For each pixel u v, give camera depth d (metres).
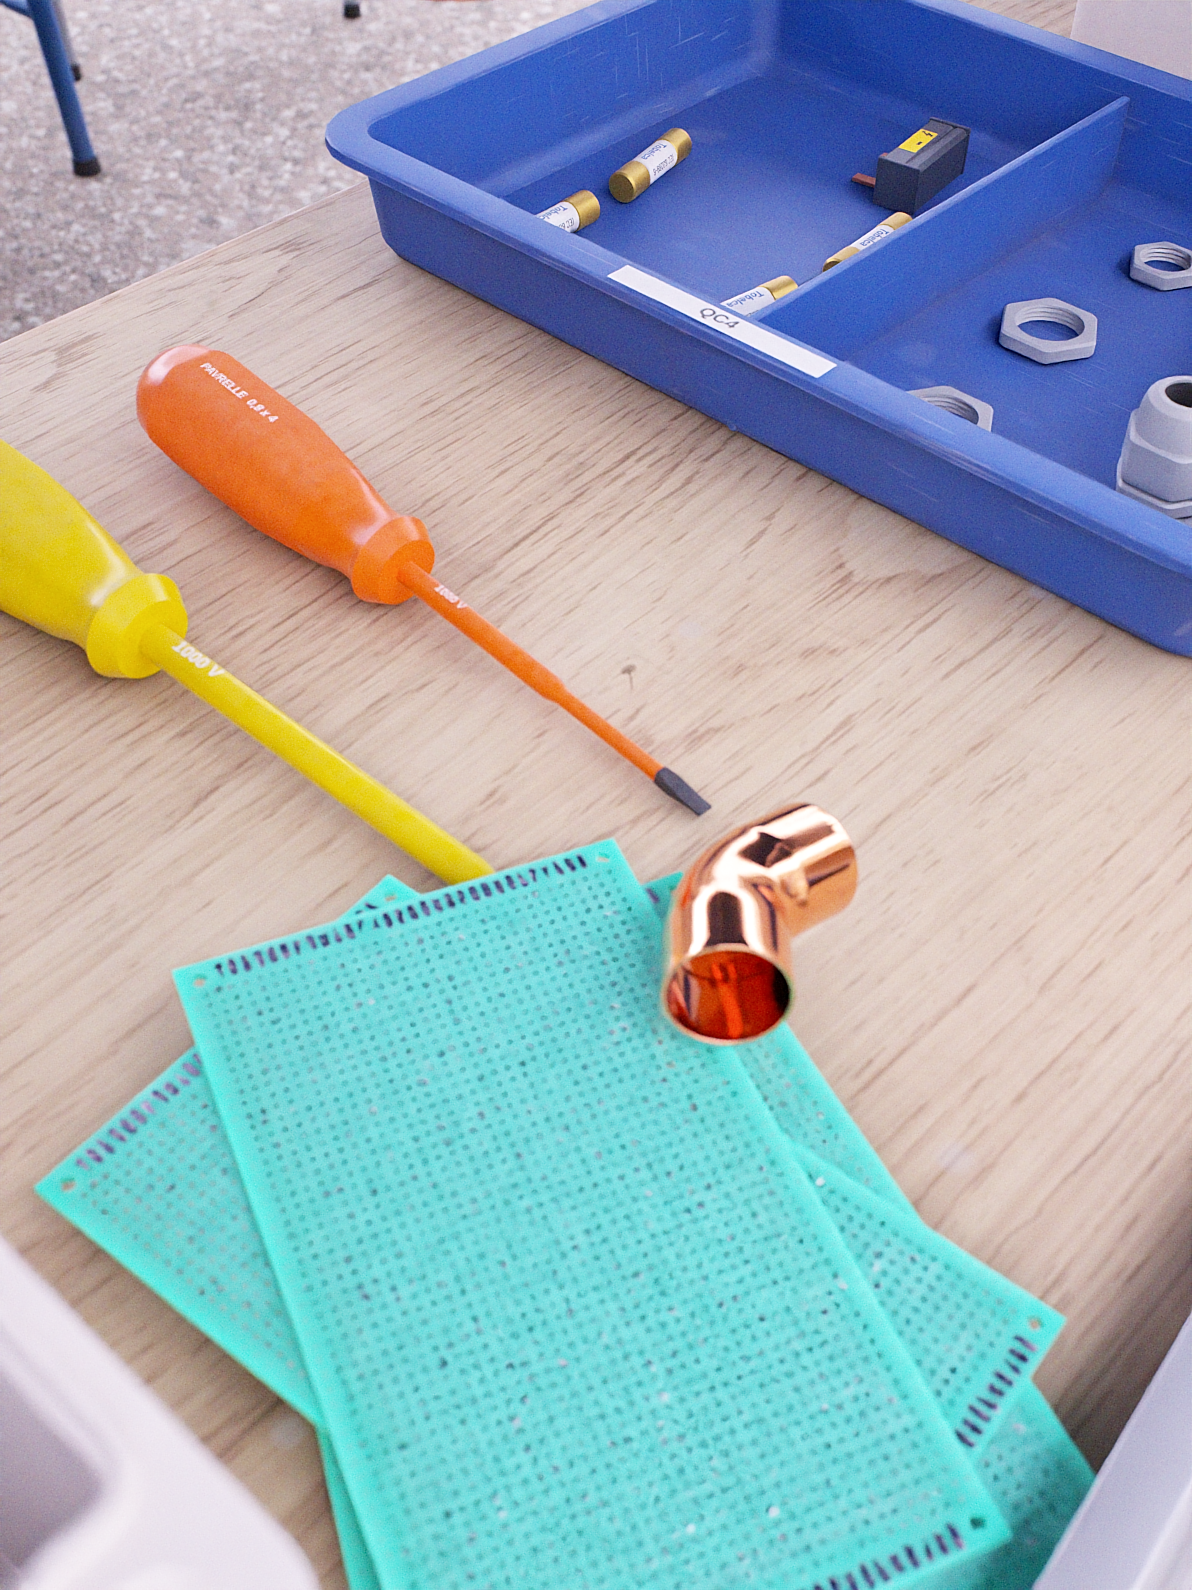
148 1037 0.356
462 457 0.496
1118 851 0.396
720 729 0.421
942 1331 0.302
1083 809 0.405
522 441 0.502
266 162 2.324
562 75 0.600
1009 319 0.534
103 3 2.666
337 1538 0.288
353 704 0.425
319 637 0.442
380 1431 0.286
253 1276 0.304
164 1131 0.322
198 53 2.550
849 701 0.429
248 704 0.403
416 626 0.445
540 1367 0.294
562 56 0.596
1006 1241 0.328
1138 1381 0.309
